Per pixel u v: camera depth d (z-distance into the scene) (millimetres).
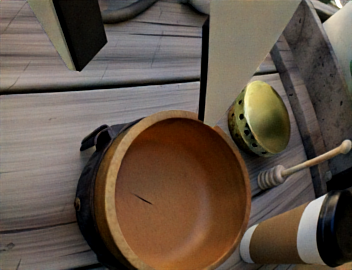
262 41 52
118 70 256
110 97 240
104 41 107
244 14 51
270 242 186
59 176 191
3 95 200
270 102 280
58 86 225
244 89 281
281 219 197
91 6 95
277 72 395
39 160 190
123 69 259
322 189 297
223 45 58
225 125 285
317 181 307
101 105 233
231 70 62
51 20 88
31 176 182
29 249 155
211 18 56
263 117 263
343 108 316
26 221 164
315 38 360
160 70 279
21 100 204
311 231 153
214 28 57
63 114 214
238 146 279
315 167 315
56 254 161
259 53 54
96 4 97
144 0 297
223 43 58
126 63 264
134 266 132
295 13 387
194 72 299
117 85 255
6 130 189
